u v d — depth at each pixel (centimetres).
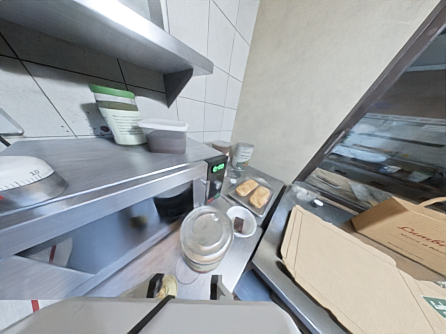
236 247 36.3
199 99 59.7
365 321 25.8
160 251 32.3
